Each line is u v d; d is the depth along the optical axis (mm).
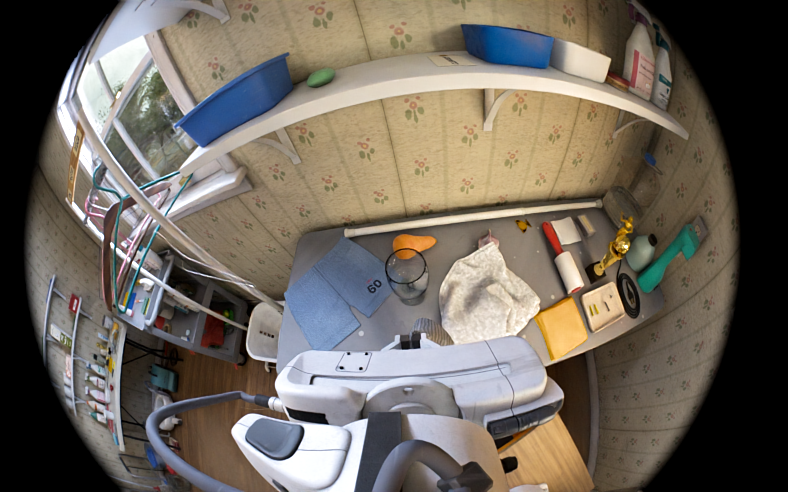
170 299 891
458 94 386
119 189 520
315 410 108
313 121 442
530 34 154
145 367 1118
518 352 132
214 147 258
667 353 222
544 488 191
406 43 300
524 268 510
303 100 240
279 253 909
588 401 656
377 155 529
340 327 534
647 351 350
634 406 299
